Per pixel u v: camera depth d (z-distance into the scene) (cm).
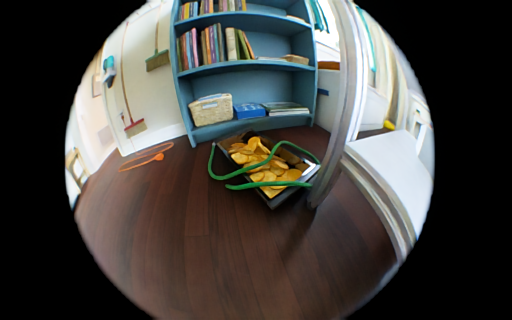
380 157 10.5
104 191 32.4
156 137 78.7
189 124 58.4
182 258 18.9
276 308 8.5
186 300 8.5
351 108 11.6
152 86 55.1
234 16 27.3
